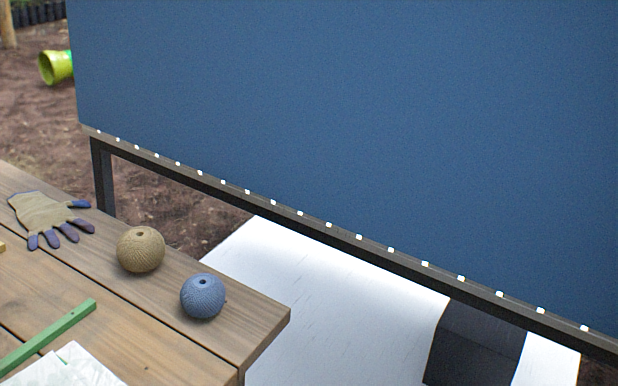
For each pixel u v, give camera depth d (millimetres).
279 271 1844
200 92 1013
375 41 788
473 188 786
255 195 1039
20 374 754
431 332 1638
